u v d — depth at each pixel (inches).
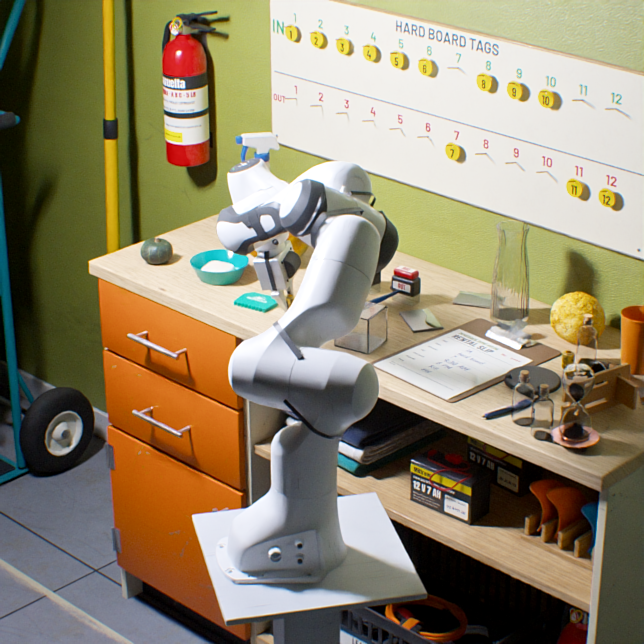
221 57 161.67
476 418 124.16
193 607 156.66
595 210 135.13
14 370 182.29
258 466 145.87
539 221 139.61
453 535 131.26
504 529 131.96
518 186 140.03
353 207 116.47
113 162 170.15
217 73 162.78
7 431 197.19
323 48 150.92
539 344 134.98
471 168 143.06
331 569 114.03
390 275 147.89
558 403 126.15
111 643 159.25
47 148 186.40
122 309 150.01
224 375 142.61
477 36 138.09
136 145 175.05
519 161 139.12
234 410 143.49
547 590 125.14
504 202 141.65
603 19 129.45
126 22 170.08
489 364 131.66
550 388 127.67
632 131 130.16
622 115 130.36
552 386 127.96
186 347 145.12
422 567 162.17
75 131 181.78
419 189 148.85
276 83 156.60
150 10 166.89
